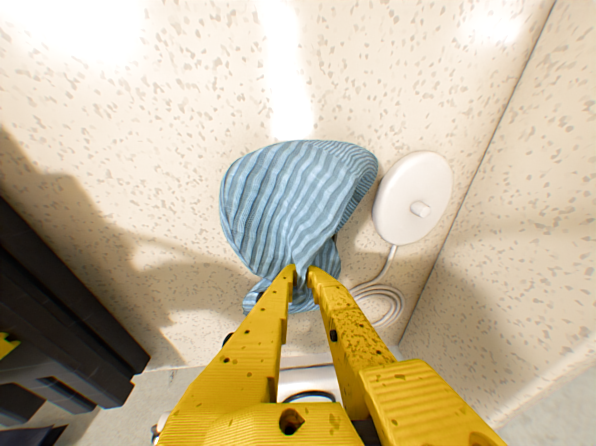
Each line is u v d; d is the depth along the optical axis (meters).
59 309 0.133
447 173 0.119
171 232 0.132
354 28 0.090
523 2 0.092
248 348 0.057
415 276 0.180
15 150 0.100
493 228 0.121
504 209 0.115
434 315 0.173
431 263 0.173
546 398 0.114
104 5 0.079
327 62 0.095
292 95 0.100
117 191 0.115
